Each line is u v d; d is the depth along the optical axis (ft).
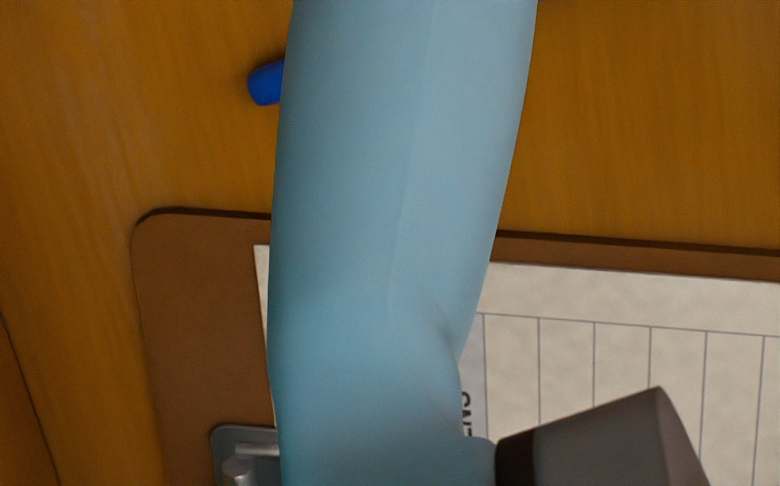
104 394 1.614
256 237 1.467
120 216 1.494
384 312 0.329
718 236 1.395
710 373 1.456
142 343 1.570
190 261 1.495
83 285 1.545
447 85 0.394
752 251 1.391
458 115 0.388
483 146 0.389
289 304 0.339
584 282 1.428
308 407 0.317
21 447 1.606
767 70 1.305
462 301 0.350
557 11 1.310
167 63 1.399
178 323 1.536
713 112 1.333
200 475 1.635
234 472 1.586
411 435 0.300
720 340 1.436
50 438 1.658
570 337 1.462
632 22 1.304
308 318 0.332
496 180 0.391
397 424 0.306
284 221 0.365
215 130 1.427
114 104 1.431
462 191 0.370
